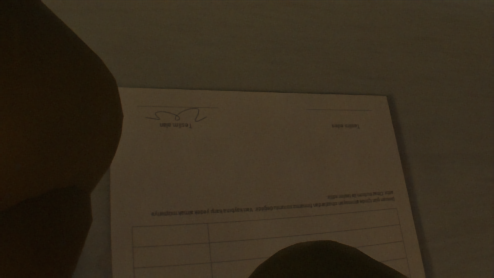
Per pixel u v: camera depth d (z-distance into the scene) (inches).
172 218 7.98
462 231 10.39
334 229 9.13
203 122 9.01
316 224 9.03
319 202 9.26
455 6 13.77
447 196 10.65
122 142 8.19
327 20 11.51
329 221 9.17
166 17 9.74
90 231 7.35
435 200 10.47
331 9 11.72
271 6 11.00
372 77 11.29
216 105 9.28
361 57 11.43
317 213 9.14
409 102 11.42
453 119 11.76
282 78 10.26
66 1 8.93
